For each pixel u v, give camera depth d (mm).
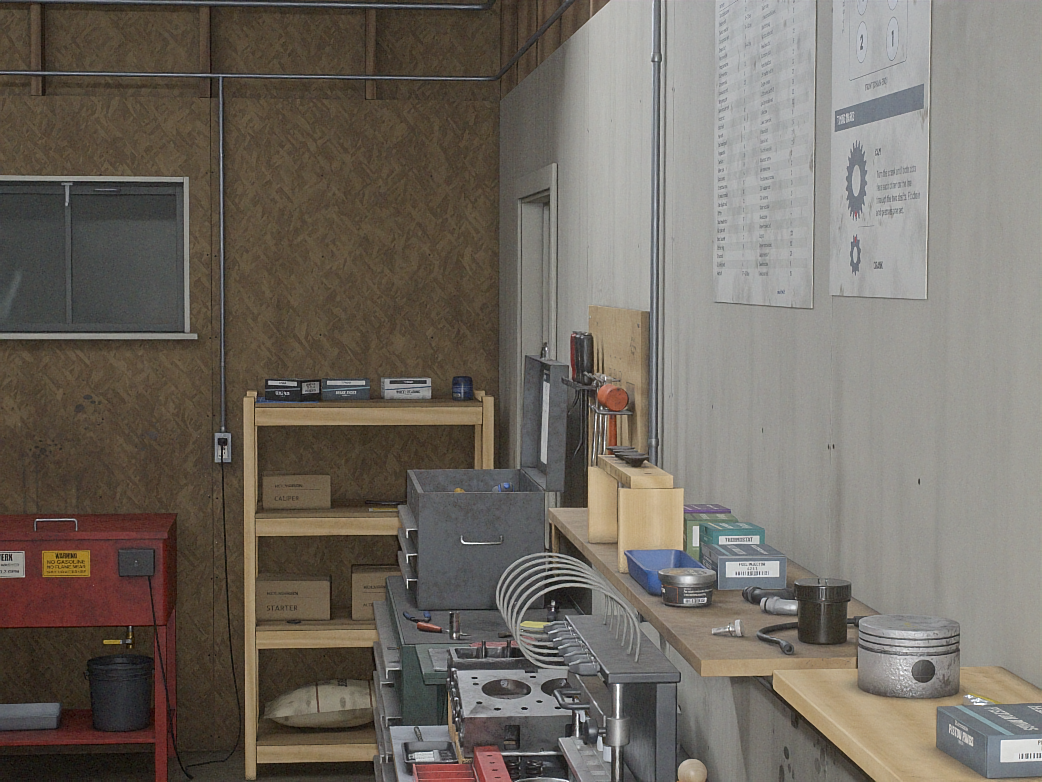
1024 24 1990
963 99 2177
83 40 7486
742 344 3298
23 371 7416
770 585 2680
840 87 2672
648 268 4216
